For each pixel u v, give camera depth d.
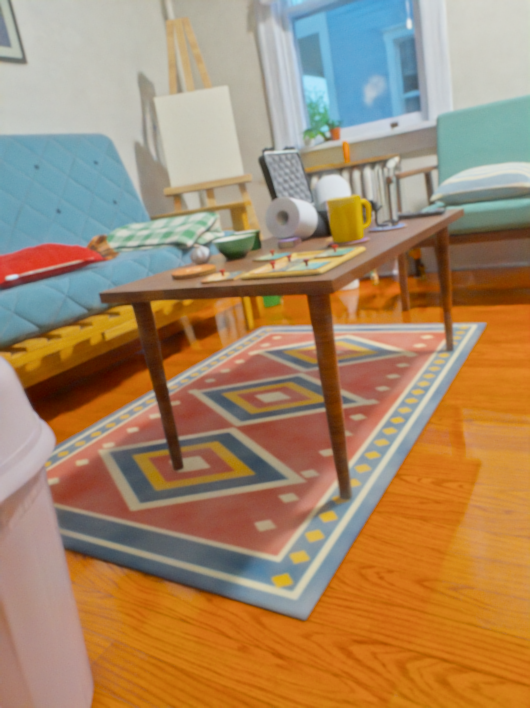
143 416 1.695
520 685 0.655
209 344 2.399
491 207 2.089
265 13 3.102
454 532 0.938
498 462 1.122
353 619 0.794
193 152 2.991
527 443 1.173
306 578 0.886
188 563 0.973
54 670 0.647
